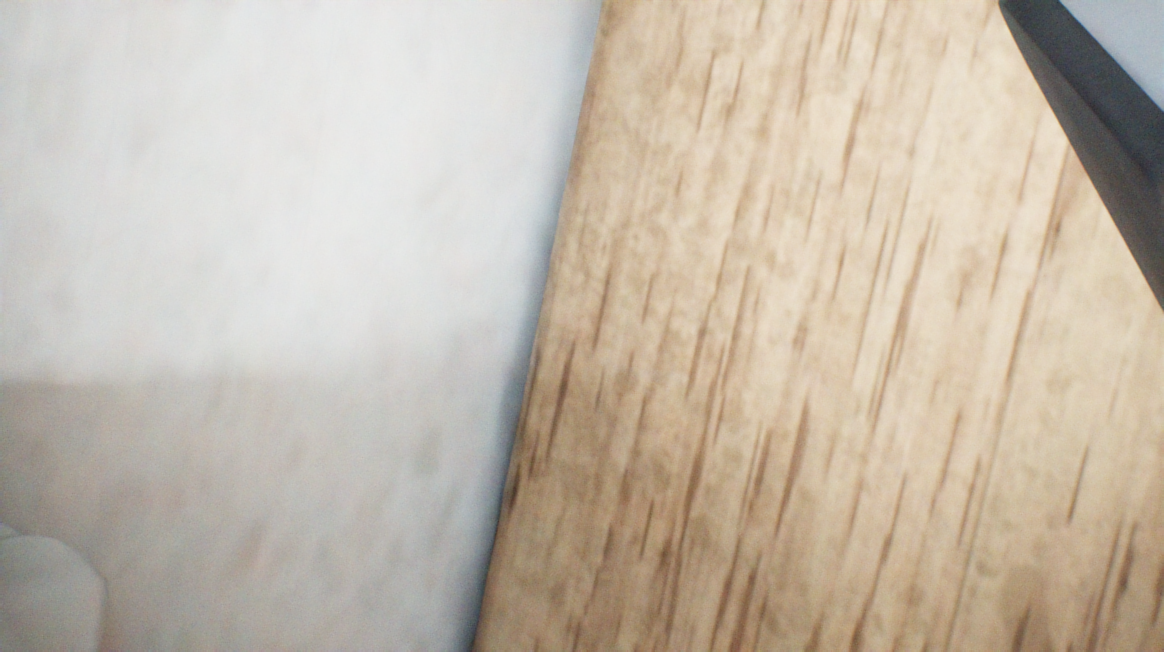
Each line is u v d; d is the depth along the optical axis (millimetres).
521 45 240
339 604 244
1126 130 79
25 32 196
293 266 226
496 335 250
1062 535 215
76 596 166
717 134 234
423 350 242
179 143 211
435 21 230
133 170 208
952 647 222
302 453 234
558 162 249
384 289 236
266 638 237
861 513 227
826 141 227
